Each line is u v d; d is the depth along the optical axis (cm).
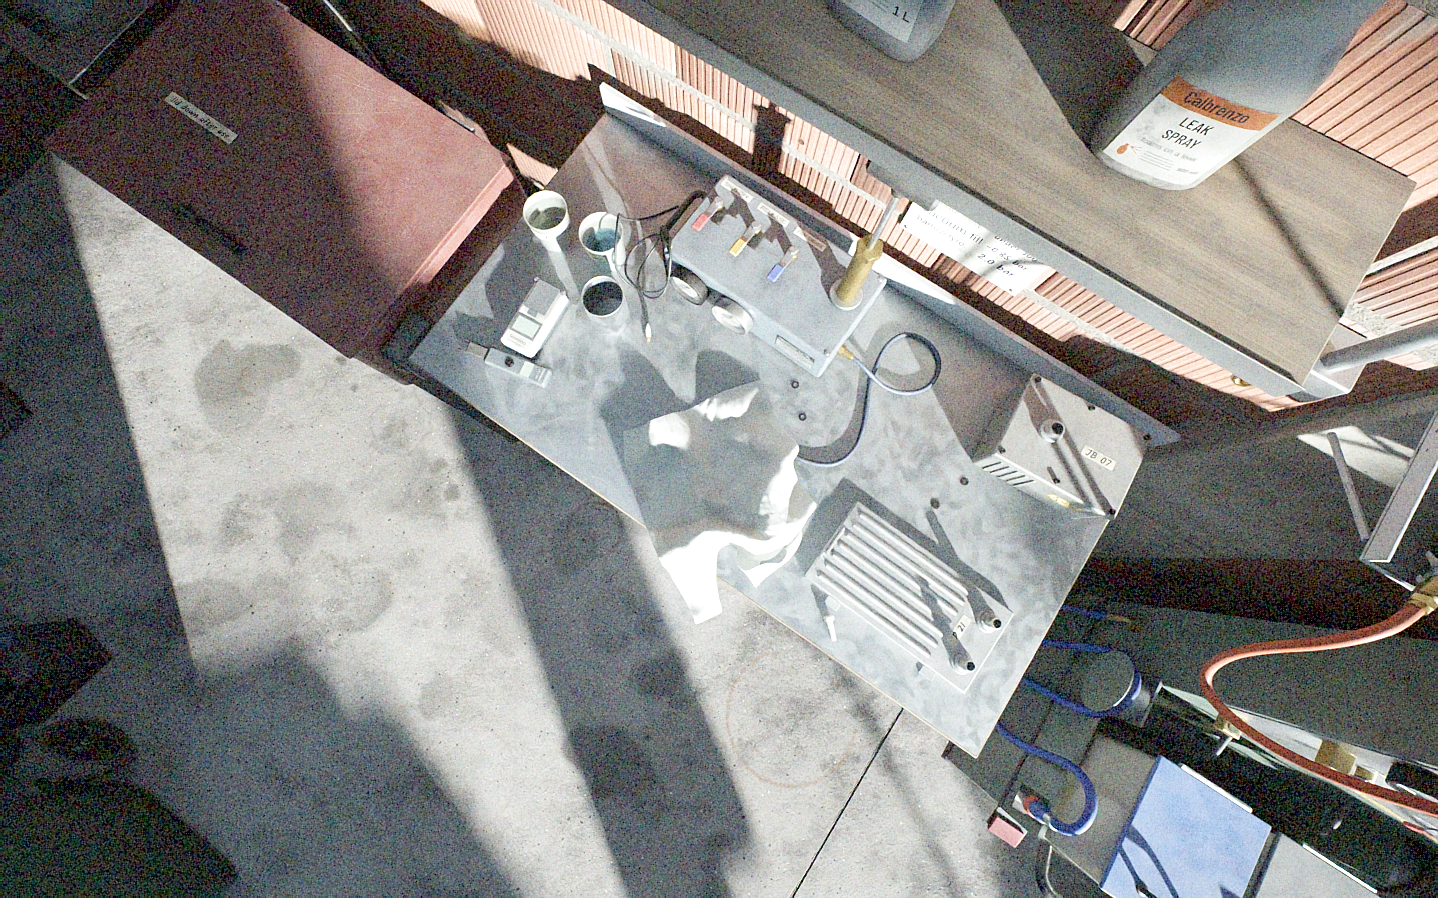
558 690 178.1
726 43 55.3
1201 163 48.5
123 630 181.5
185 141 109.3
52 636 172.6
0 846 137.7
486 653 180.0
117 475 189.7
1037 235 51.4
